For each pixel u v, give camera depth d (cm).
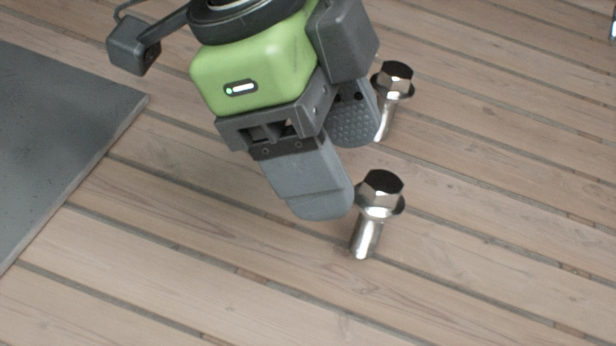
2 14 68.4
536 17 85.6
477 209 62.4
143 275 51.9
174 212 56.2
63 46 66.9
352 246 56.3
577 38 84.1
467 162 66.3
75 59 66.0
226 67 45.0
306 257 55.6
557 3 88.7
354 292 54.2
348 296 53.9
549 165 68.0
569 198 65.5
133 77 65.8
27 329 47.5
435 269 57.1
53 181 54.8
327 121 55.2
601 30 86.3
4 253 49.8
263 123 46.6
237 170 60.4
